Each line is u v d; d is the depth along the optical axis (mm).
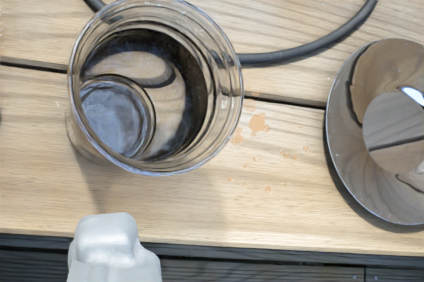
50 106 449
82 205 448
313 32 532
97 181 454
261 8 518
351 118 527
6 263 1238
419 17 573
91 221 165
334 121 515
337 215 517
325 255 1482
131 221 168
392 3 564
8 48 444
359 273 1507
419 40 569
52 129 448
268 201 498
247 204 491
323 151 520
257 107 505
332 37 528
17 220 431
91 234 161
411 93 556
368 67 536
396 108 550
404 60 550
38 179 440
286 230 500
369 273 1516
